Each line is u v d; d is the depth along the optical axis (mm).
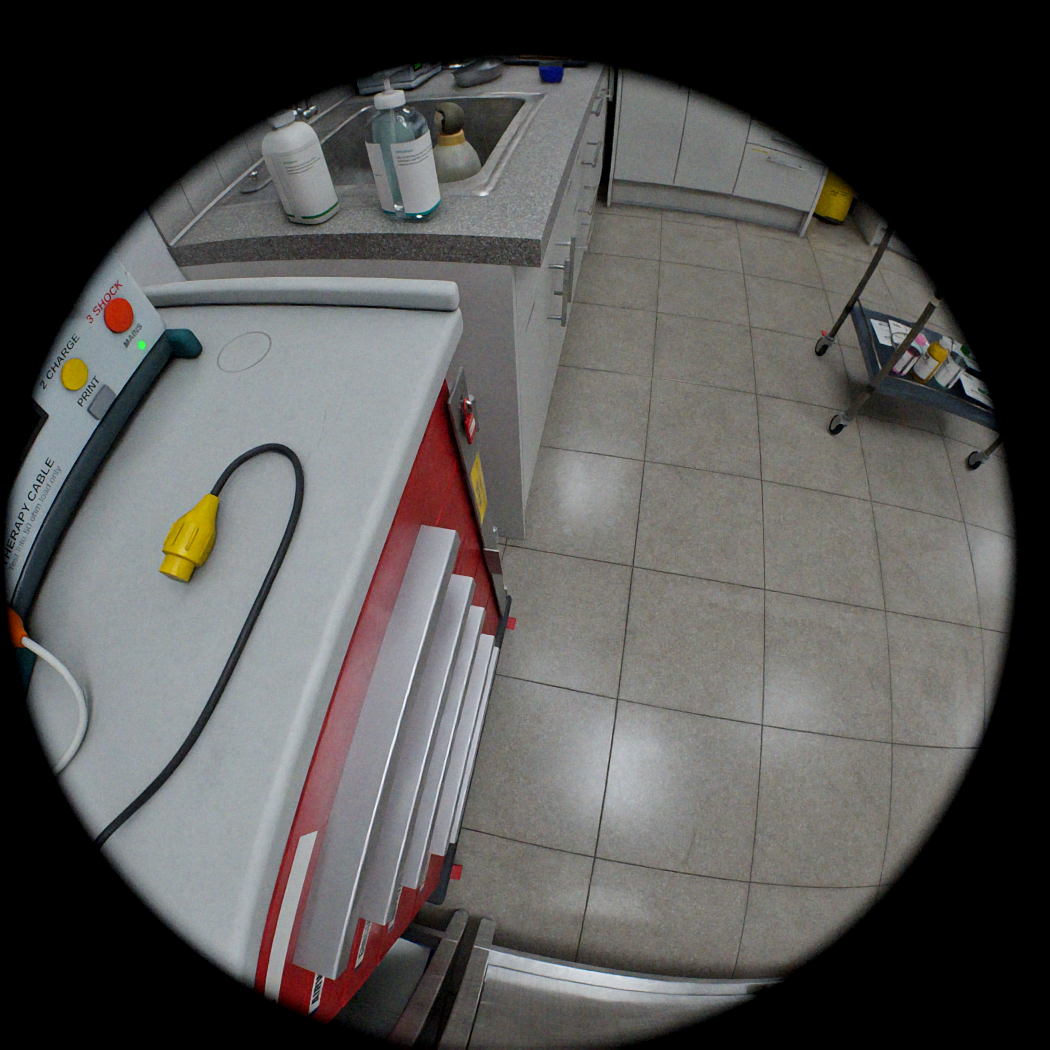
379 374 336
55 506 274
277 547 279
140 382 326
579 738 1127
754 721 1117
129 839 208
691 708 1141
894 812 987
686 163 1829
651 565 1309
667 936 927
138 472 313
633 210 2103
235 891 199
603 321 1746
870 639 1180
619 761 1099
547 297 941
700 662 1188
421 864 493
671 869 989
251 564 275
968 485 1368
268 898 214
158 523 292
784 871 964
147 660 252
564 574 1311
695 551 1320
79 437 282
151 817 214
